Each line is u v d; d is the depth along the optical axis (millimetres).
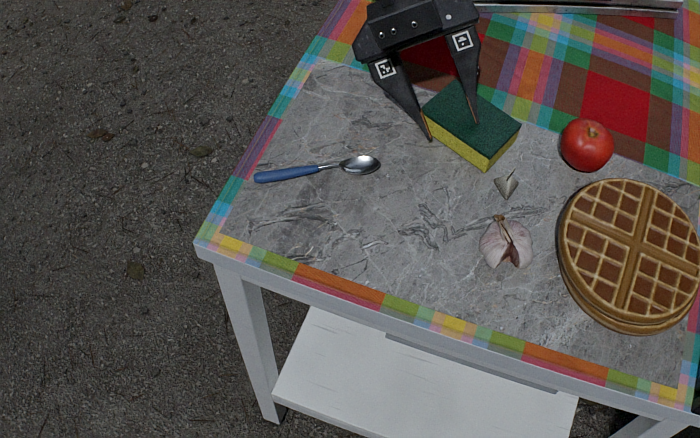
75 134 1688
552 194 758
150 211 1569
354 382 1134
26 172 1618
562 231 687
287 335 1419
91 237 1524
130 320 1418
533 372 662
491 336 664
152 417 1304
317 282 690
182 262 1501
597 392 650
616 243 680
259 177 741
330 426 1317
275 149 776
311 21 1934
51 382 1325
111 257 1498
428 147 786
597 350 656
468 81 730
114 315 1418
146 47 1866
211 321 1428
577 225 690
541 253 716
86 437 1267
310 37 1898
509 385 1137
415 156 778
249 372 1061
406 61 861
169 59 1839
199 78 1801
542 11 927
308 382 1130
